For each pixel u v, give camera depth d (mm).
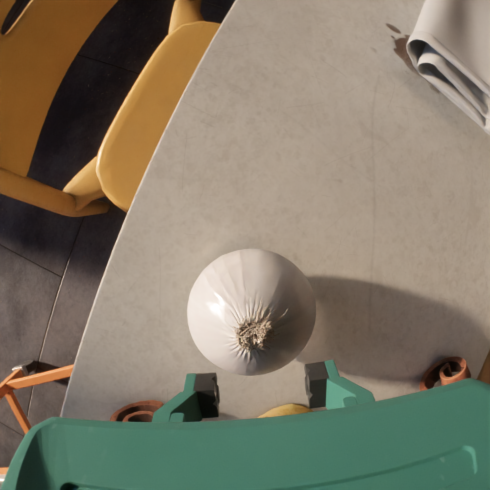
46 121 972
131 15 968
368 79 302
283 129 298
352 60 299
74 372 297
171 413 157
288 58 294
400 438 116
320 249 309
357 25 297
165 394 306
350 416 133
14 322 1007
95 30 960
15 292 1001
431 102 309
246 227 302
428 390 138
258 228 302
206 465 118
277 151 299
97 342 297
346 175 306
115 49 974
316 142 302
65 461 117
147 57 987
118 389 302
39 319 1016
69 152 988
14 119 359
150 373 303
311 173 303
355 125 304
